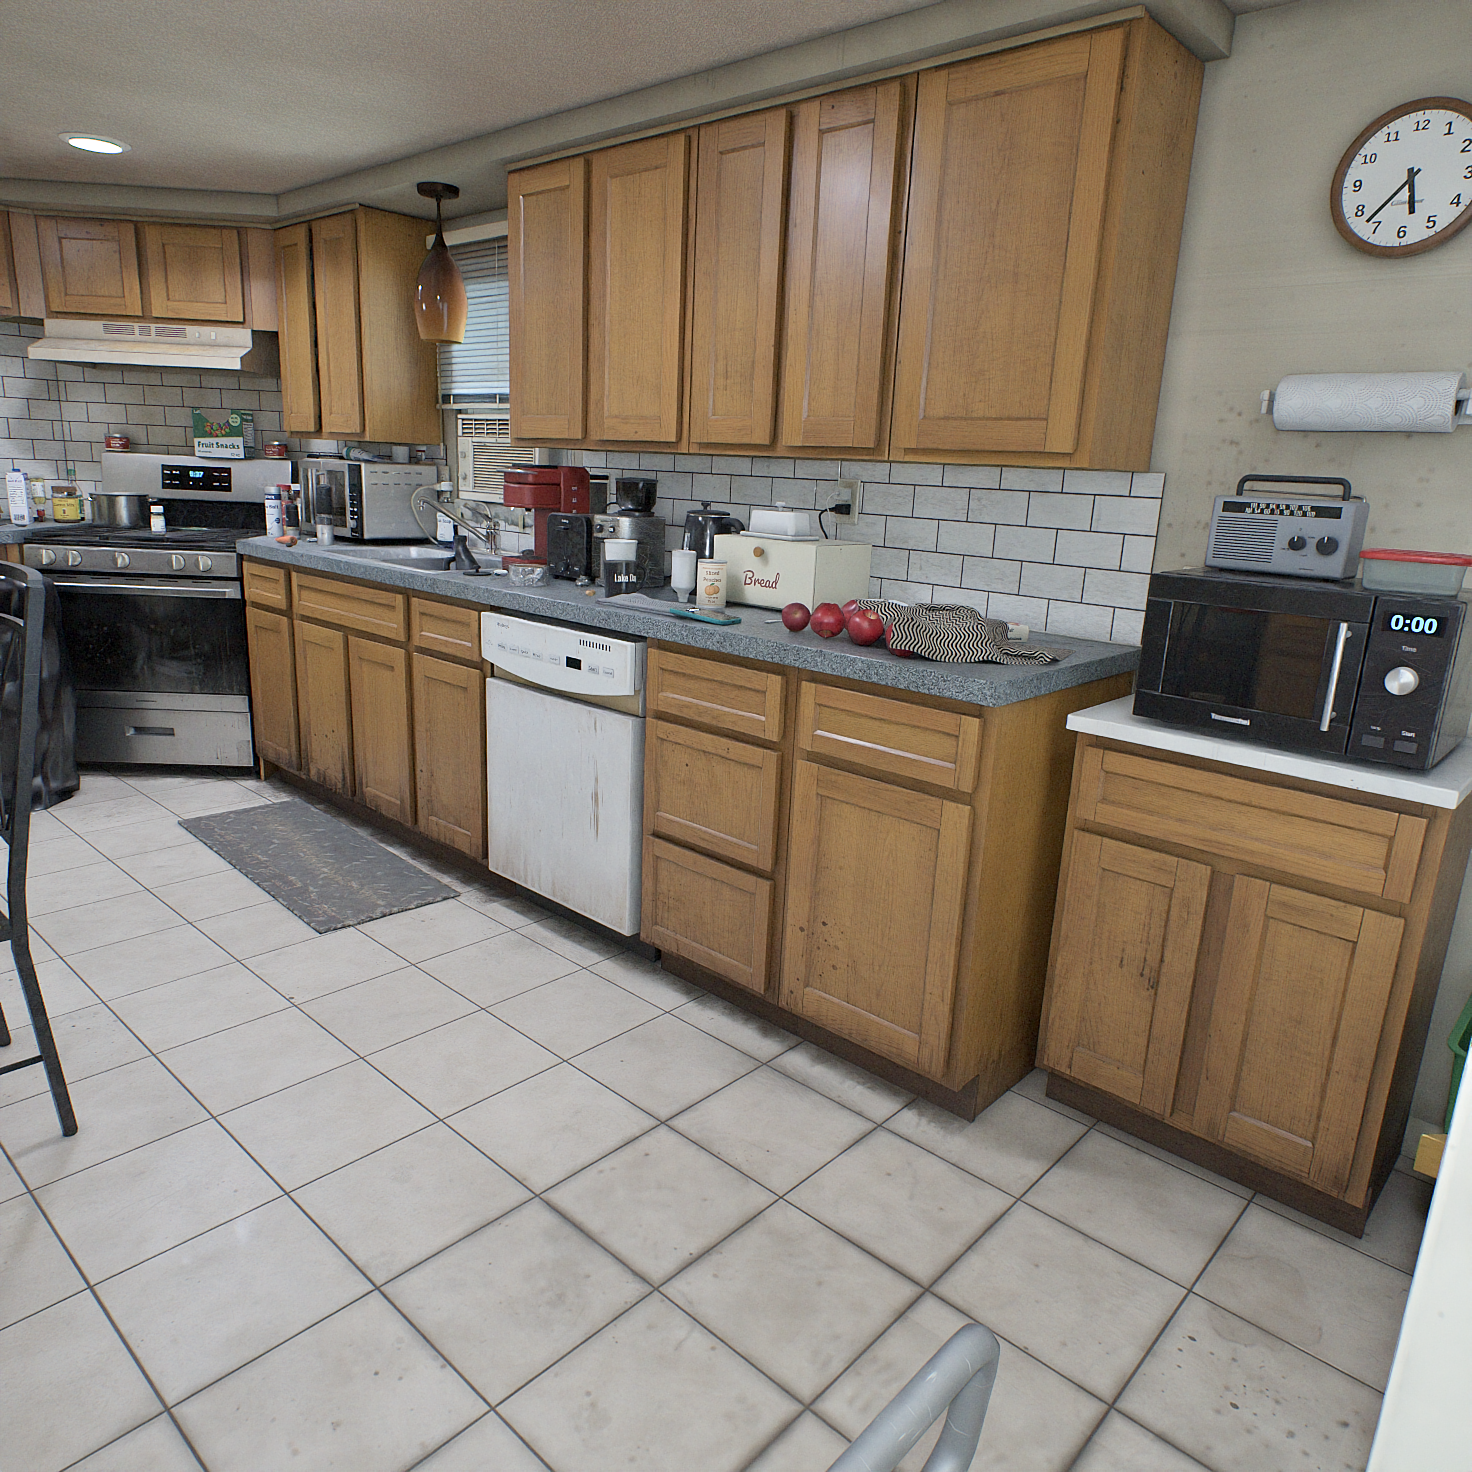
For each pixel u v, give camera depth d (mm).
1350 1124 1737
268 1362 1496
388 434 3764
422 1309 1601
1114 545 2282
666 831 2472
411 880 3173
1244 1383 1538
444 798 3133
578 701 2642
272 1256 1692
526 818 2841
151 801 3787
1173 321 2138
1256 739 1814
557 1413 1438
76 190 3721
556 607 2602
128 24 2270
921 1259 1751
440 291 3255
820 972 2222
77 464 4377
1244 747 1754
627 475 3281
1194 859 1865
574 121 2686
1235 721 1772
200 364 3892
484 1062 2259
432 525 3984
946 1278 1712
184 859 3277
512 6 2088
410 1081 2179
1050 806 2111
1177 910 1878
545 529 3181
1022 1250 1783
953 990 2003
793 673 2162
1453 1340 545
